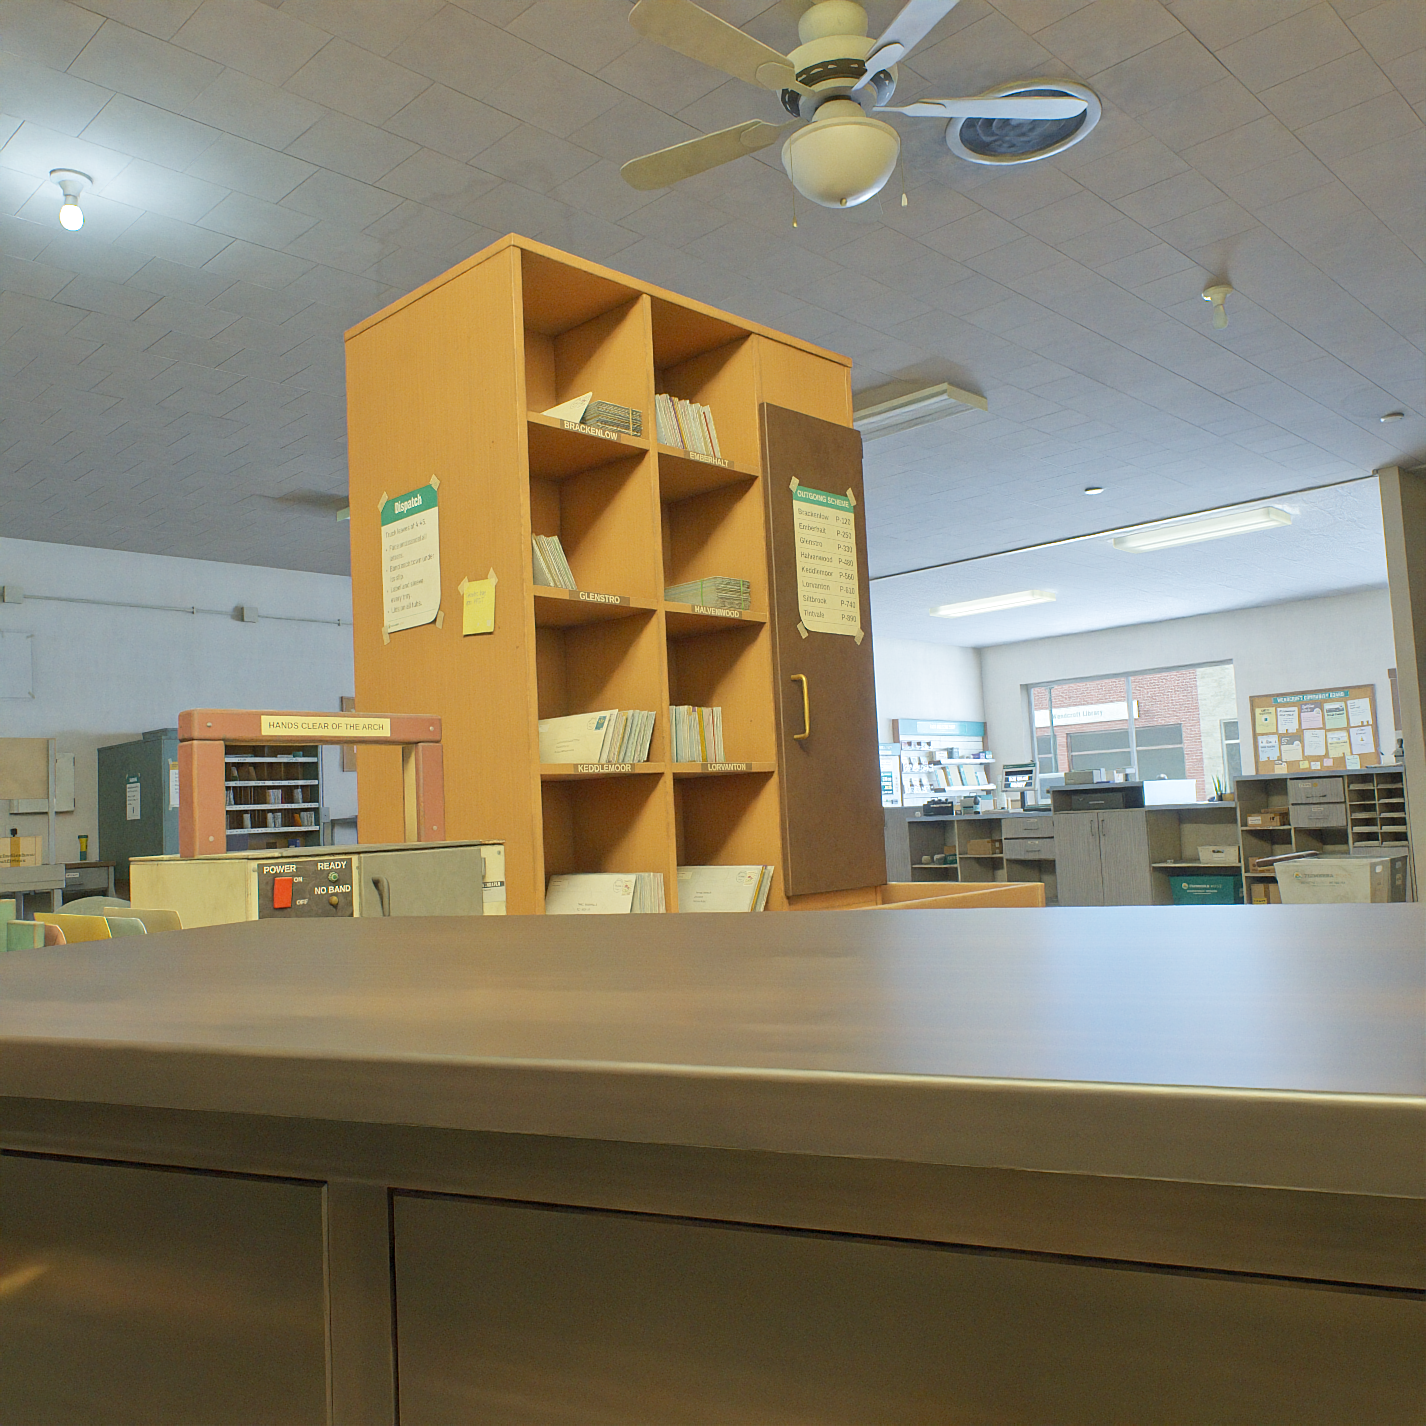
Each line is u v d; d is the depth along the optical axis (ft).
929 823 36.381
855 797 8.554
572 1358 1.576
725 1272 1.495
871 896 8.701
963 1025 1.621
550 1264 1.596
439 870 5.632
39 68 10.715
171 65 10.764
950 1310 1.380
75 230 13.564
